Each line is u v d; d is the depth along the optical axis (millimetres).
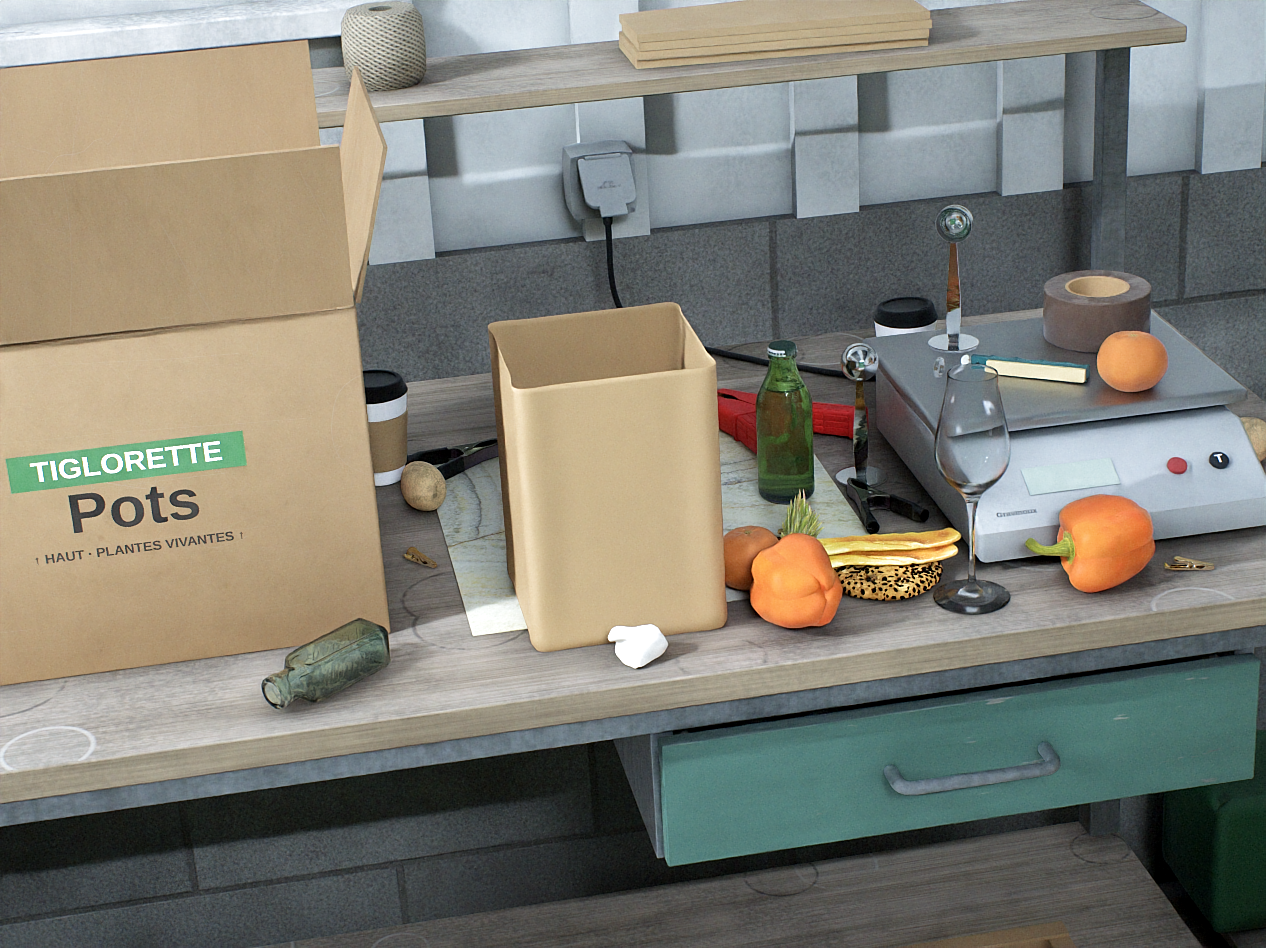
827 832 2071
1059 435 2171
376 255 2688
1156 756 2107
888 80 2748
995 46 2417
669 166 2737
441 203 2702
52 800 1933
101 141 2170
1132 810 3185
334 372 1960
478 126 2676
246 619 2030
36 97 2156
